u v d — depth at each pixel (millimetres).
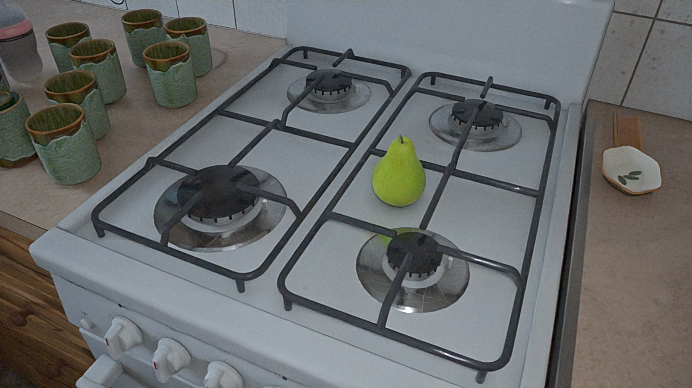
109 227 540
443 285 508
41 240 539
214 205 565
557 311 576
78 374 1006
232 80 893
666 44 751
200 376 543
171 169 660
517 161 681
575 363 463
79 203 633
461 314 485
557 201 599
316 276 521
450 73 843
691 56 745
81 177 647
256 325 459
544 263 523
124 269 509
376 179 579
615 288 533
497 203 613
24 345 1056
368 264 530
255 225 574
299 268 529
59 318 828
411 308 487
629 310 510
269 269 528
